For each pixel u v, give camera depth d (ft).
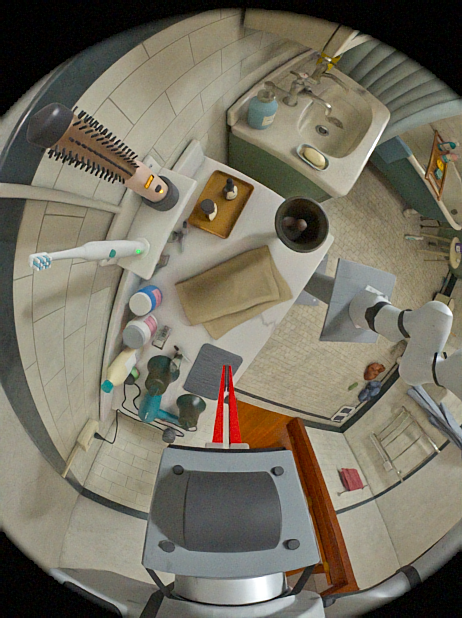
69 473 0.986
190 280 1.565
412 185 2.243
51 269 0.498
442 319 0.872
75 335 0.910
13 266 0.269
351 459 5.567
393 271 4.446
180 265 1.543
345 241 4.084
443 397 3.574
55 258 0.359
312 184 1.496
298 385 5.955
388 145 1.665
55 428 0.794
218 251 1.518
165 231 0.962
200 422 2.414
